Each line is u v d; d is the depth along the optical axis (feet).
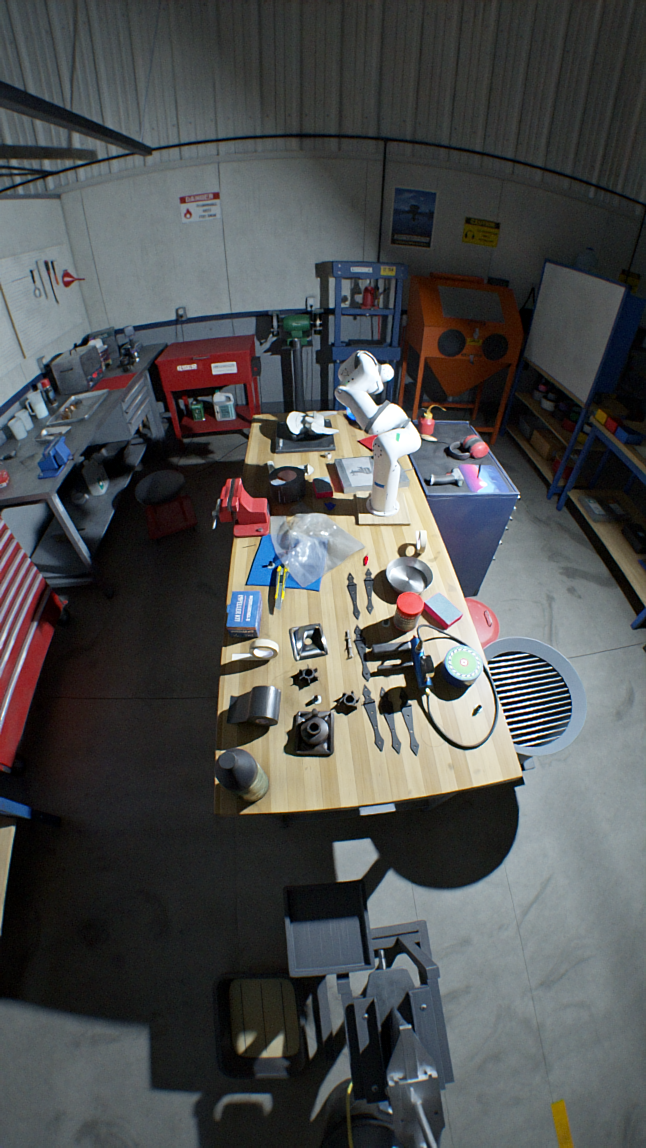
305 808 2.597
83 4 3.191
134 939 3.541
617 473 11.435
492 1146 1.852
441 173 7.544
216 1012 2.863
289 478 5.067
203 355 9.051
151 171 6.633
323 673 3.373
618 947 3.408
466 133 6.669
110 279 8.616
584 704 4.084
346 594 3.972
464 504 5.366
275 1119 2.140
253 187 7.509
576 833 4.657
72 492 8.258
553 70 5.085
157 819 4.741
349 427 6.335
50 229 6.529
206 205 7.662
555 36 4.409
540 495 10.224
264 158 6.930
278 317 10.053
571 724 4.008
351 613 3.816
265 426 6.322
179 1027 2.827
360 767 2.824
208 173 7.019
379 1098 1.549
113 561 8.114
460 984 3.364
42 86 4.246
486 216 8.467
